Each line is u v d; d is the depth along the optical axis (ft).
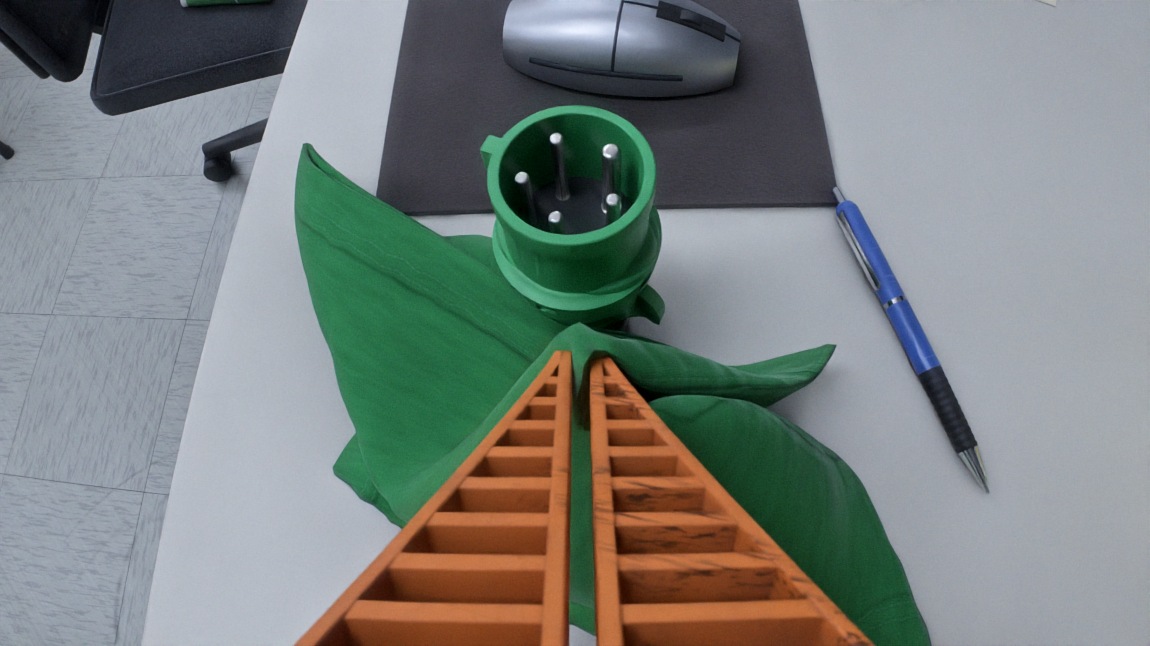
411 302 0.850
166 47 2.531
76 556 3.238
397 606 0.294
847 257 0.969
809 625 0.291
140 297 3.817
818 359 0.785
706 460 0.602
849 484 0.796
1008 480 0.838
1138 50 1.114
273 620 0.805
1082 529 0.808
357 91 1.124
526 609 0.295
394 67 1.141
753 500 0.643
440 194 1.024
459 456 0.675
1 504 3.350
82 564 3.221
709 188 1.010
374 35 1.173
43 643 3.061
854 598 0.739
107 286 3.857
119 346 3.699
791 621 0.290
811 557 0.707
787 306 0.943
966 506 0.828
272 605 0.812
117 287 3.851
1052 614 0.771
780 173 1.016
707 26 1.021
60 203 4.121
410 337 0.851
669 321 0.941
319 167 0.915
